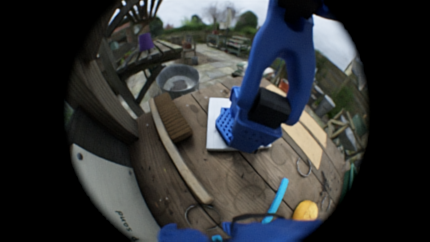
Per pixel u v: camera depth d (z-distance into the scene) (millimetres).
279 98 66
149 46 316
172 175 131
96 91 57
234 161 160
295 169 142
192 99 260
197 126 205
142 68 246
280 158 163
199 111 234
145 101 1385
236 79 359
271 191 118
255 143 94
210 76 2030
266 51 53
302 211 58
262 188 124
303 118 249
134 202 57
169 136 160
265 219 76
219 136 178
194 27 5368
